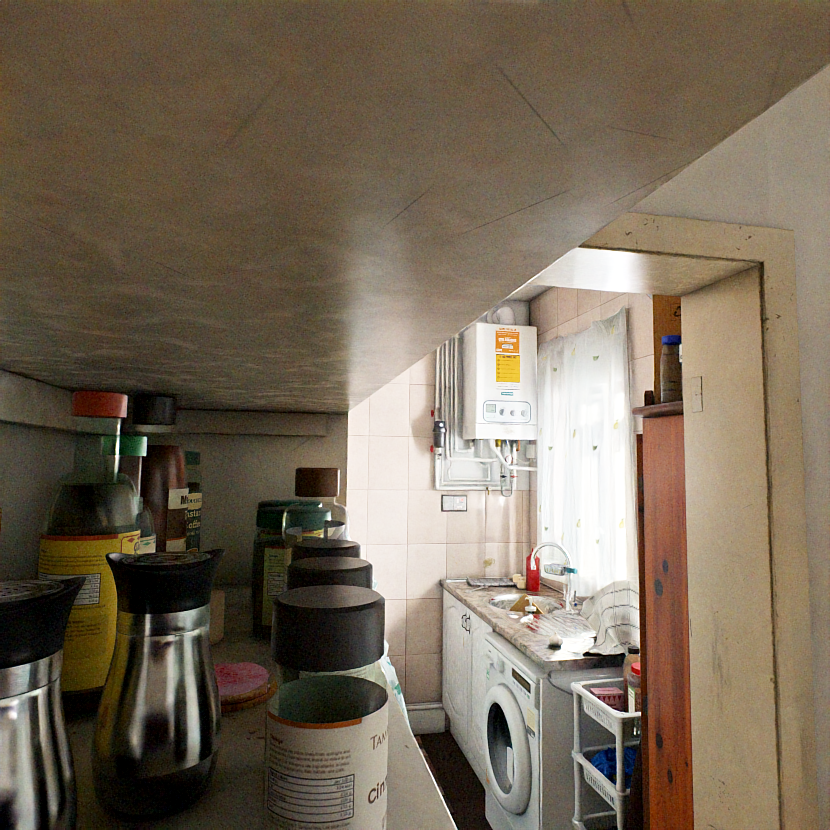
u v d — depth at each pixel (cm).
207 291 21.7
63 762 21.1
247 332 28.7
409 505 375.0
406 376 381.4
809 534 112.8
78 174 12.8
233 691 38.3
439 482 381.0
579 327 333.0
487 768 261.6
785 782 106.3
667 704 148.7
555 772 222.4
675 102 10.0
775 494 110.6
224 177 12.9
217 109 10.4
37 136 11.3
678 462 147.5
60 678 21.8
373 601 22.1
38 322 27.2
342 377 44.1
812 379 115.8
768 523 111.0
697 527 129.7
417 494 376.6
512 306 401.7
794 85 9.5
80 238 16.6
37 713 20.4
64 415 53.5
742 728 115.4
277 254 17.7
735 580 118.4
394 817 26.7
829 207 120.1
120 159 12.2
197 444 75.8
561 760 223.3
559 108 10.2
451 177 12.7
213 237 16.4
